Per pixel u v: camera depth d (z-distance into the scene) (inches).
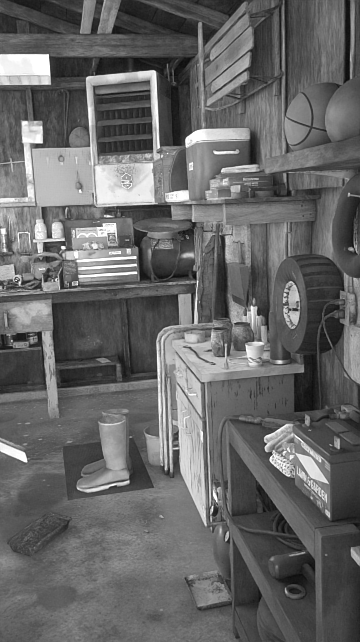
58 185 187.81
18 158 187.86
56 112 187.65
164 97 172.94
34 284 174.34
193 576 98.71
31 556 107.60
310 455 56.25
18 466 145.43
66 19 182.90
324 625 52.63
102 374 204.16
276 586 66.73
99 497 128.10
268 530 76.40
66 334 199.69
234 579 83.50
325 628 52.70
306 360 109.31
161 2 139.97
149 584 98.17
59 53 158.73
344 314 83.21
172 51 163.80
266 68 110.10
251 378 103.08
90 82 169.52
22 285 179.46
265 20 108.79
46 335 172.69
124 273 178.93
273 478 62.69
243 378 102.81
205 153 115.16
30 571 103.19
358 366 83.28
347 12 87.26
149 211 197.92
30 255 189.04
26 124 186.15
